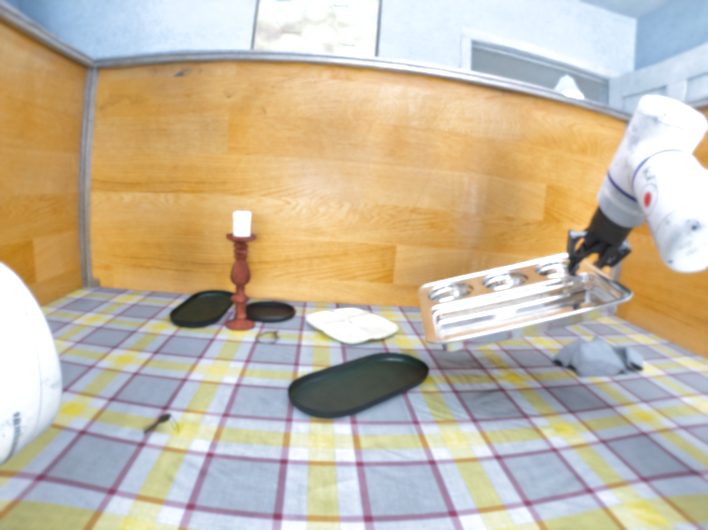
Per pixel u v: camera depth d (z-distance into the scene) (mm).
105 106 1013
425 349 869
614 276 1218
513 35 1569
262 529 337
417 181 1134
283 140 1083
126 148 1048
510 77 2994
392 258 1176
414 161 1122
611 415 571
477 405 625
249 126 1067
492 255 1197
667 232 353
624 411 580
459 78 1054
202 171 1083
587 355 820
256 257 1146
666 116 389
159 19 1412
